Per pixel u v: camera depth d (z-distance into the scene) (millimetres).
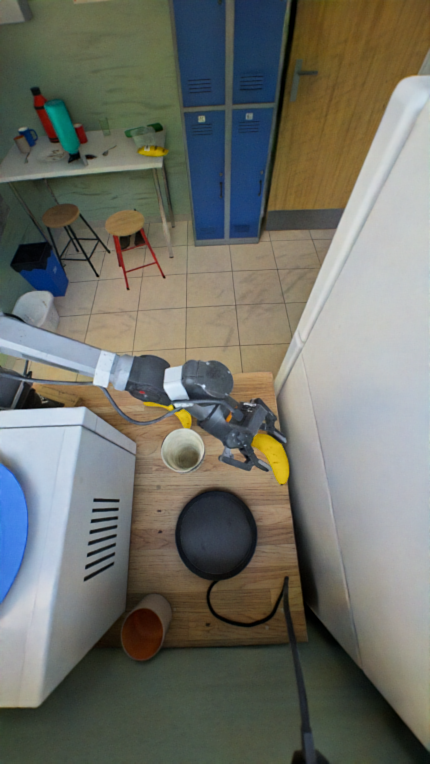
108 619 403
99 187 2138
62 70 1505
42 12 1303
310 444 488
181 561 520
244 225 2100
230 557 507
